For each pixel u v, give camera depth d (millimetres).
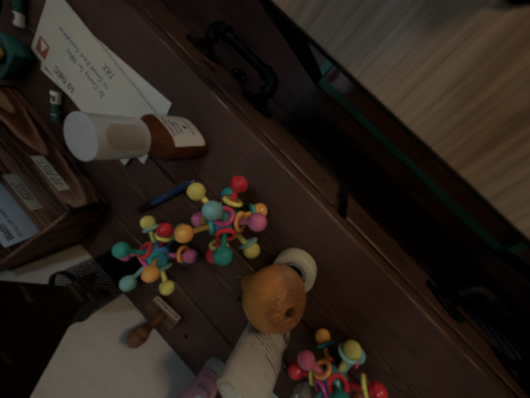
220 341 383
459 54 254
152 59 294
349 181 833
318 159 851
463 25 247
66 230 364
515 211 272
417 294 287
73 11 311
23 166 362
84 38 316
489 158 268
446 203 808
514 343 731
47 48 344
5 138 369
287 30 444
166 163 328
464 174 280
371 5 269
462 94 262
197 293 374
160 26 314
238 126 277
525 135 252
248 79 865
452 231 944
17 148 339
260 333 269
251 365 236
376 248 291
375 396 235
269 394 238
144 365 392
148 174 345
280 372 355
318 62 956
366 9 272
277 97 1047
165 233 282
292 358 340
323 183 333
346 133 987
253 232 307
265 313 220
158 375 395
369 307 278
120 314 418
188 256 298
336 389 227
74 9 315
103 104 334
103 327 389
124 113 325
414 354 274
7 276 352
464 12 245
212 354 398
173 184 335
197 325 392
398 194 978
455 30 250
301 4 293
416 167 812
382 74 283
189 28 1106
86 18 312
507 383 278
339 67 320
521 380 313
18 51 342
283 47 987
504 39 240
